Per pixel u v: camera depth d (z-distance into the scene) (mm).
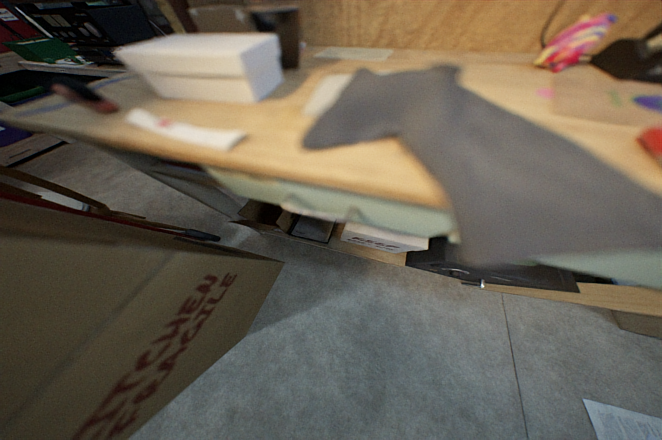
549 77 243
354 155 149
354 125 158
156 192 1274
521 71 260
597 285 456
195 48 178
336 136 151
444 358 685
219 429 591
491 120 173
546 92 213
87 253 156
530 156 136
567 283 485
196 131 179
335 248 821
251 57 180
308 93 231
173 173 343
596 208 102
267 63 214
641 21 259
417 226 217
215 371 679
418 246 555
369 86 158
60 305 153
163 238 368
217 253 373
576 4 260
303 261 934
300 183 188
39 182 503
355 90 158
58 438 196
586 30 218
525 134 157
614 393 617
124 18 745
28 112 215
